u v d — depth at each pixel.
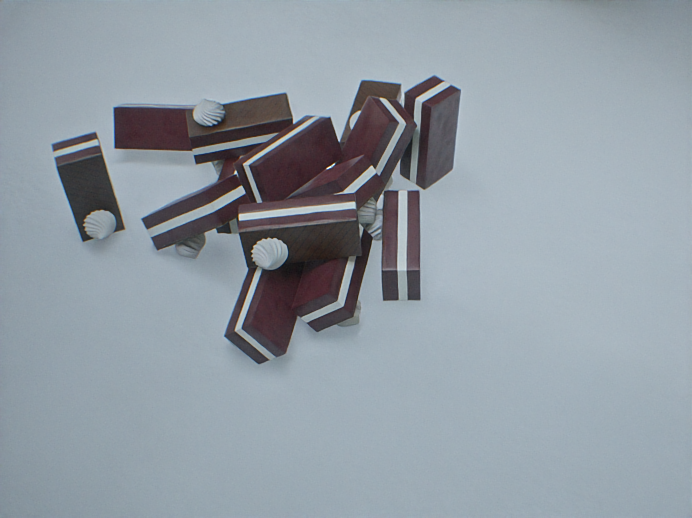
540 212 1.198
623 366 1.060
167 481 0.974
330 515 0.953
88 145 1.097
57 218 1.194
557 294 1.120
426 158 1.183
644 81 1.352
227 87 1.343
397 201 1.139
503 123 1.296
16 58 1.393
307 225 1.023
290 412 1.024
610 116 1.306
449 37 1.410
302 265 1.102
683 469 0.983
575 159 1.255
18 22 1.448
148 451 0.995
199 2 1.469
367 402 1.032
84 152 1.089
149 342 1.079
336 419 1.019
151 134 1.229
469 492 0.968
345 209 1.035
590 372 1.055
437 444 1.001
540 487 0.972
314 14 1.446
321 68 1.367
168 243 1.129
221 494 0.966
